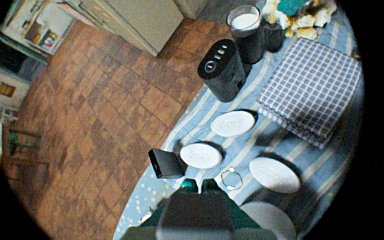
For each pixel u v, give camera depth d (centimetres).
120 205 144.7
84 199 169.9
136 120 173.2
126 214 42.7
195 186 17.6
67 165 207.6
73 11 264.4
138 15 152.4
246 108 37.7
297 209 25.9
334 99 23.8
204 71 31.3
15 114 432.2
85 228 154.6
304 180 27.2
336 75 25.0
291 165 29.3
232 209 13.0
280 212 22.3
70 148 216.7
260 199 29.7
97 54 274.3
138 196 43.0
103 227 144.5
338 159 25.3
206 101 43.3
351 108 26.7
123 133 175.9
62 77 320.2
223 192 16.2
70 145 219.2
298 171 28.3
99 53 272.3
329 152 26.6
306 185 26.7
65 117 253.9
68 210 176.6
